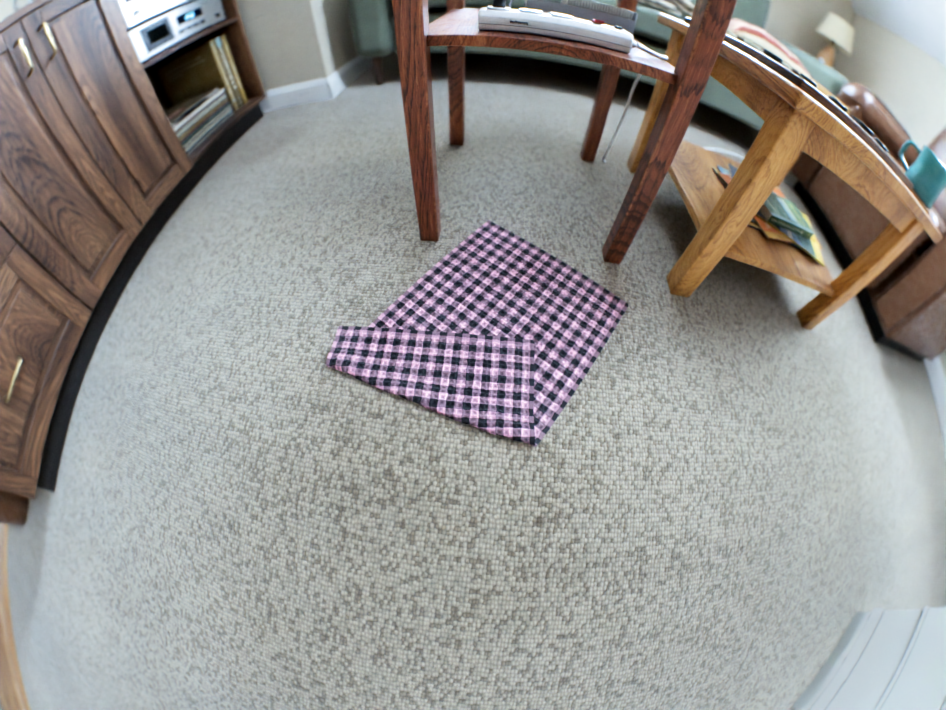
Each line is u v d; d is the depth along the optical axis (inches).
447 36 10.47
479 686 11.46
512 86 38.22
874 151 5.85
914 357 19.26
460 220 24.07
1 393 7.79
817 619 10.16
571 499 15.74
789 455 16.02
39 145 6.75
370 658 12.01
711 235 16.05
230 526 14.51
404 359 18.80
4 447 7.60
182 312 20.75
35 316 11.14
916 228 6.87
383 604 13.38
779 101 7.92
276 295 21.14
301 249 23.01
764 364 19.10
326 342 19.51
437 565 14.36
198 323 20.25
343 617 12.93
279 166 28.96
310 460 16.44
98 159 13.61
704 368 18.93
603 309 20.49
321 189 26.39
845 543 12.30
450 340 19.34
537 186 26.26
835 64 22.30
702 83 9.44
